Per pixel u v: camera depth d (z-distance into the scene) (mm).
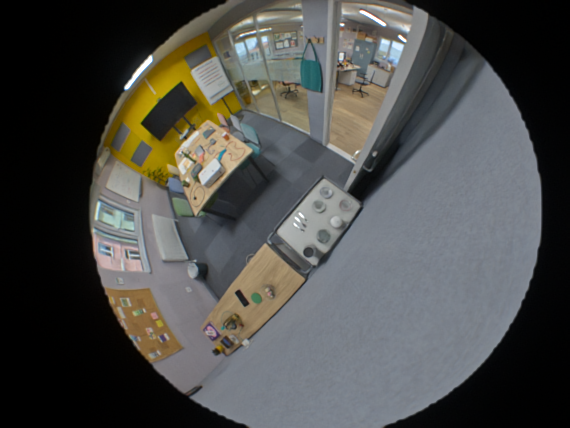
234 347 547
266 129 2218
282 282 758
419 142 437
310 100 1315
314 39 488
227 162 1089
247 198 1758
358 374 52
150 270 555
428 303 69
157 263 741
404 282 121
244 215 1681
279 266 791
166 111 809
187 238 1563
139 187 880
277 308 699
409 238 175
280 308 750
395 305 105
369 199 903
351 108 2437
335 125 2204
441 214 127
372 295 158
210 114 1921
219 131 1285
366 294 173
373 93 2837
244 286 740
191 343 397
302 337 201
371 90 2921
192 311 763
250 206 1720
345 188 986
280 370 118
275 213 1684
